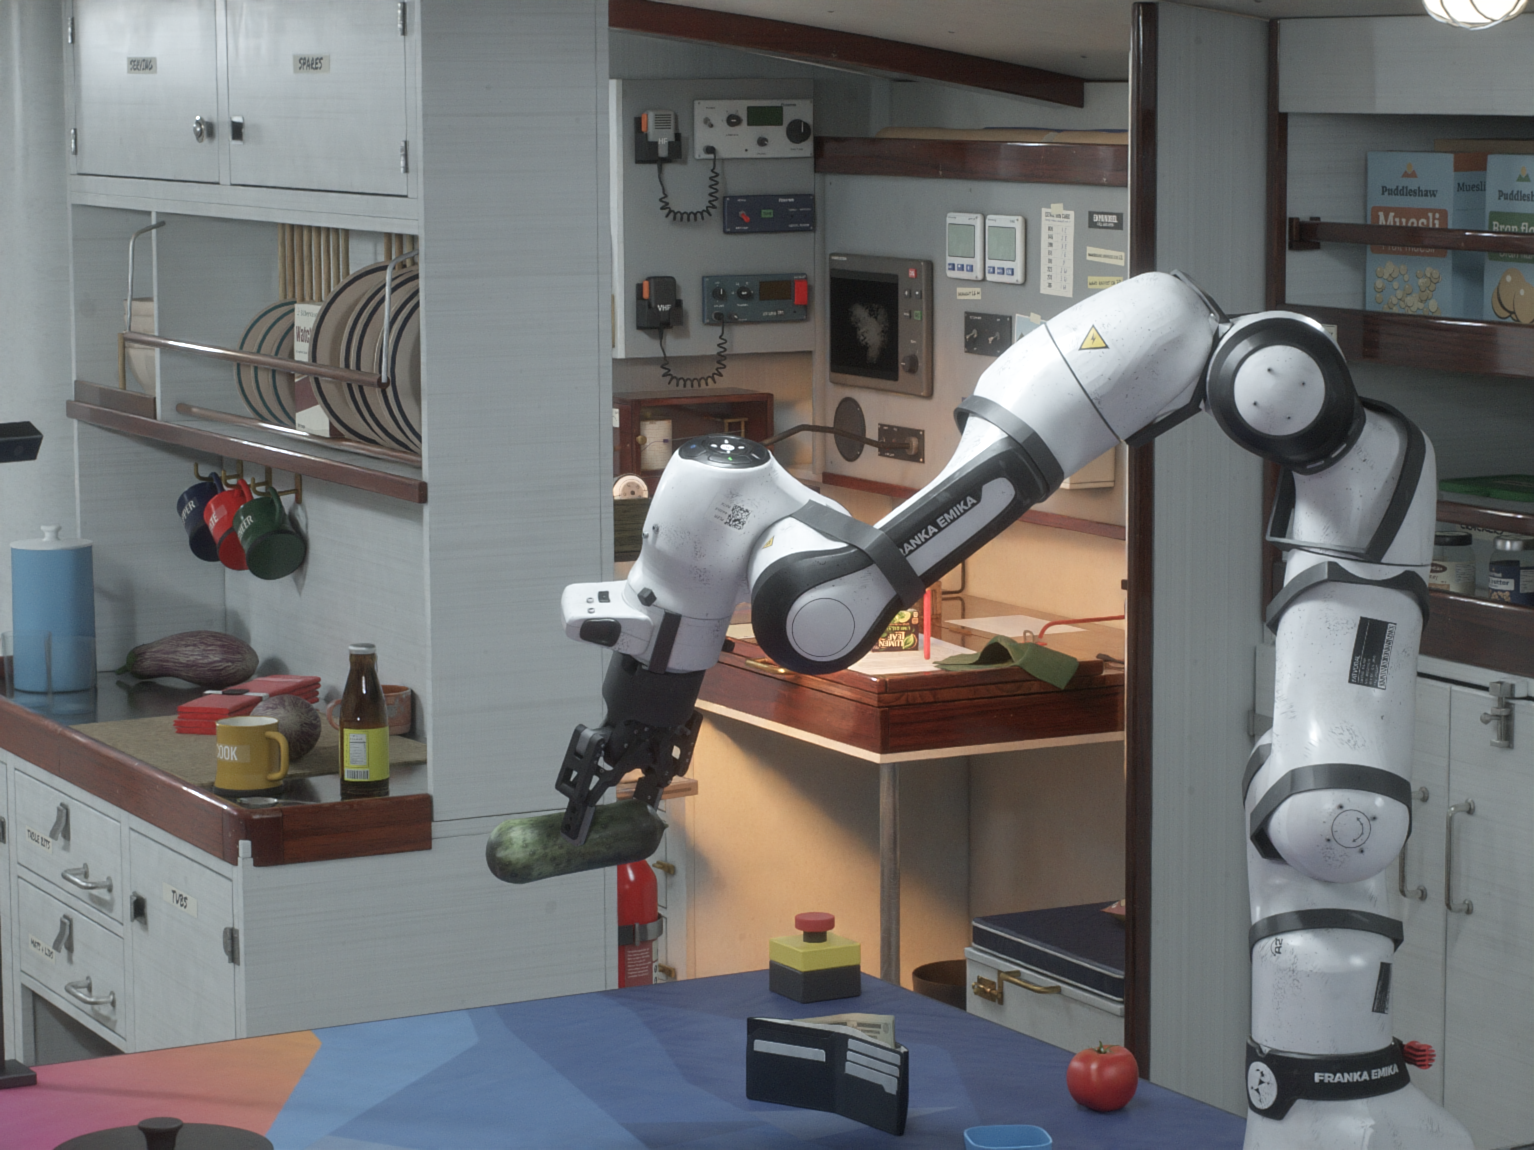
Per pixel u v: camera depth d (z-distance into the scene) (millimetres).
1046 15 6174
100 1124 3475
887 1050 3433
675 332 7463
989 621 7330
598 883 4994
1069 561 7368
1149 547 5776
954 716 6556
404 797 4858
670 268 7443
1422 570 3043
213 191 5435
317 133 5075
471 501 4853
